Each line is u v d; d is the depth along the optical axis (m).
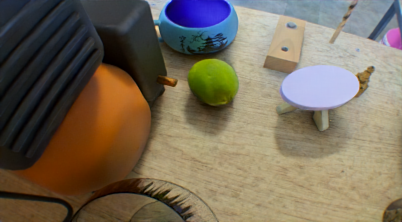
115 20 0.192
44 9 0.103
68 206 0.247
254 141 0.313
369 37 1.426
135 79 0.255
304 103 0.274
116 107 0.188
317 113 0.312
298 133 0.317
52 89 0.126
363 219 0.259
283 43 0.351
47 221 0.258
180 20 0.403
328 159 0.299
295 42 0.352
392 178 0.283
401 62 0.378
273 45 0.348
